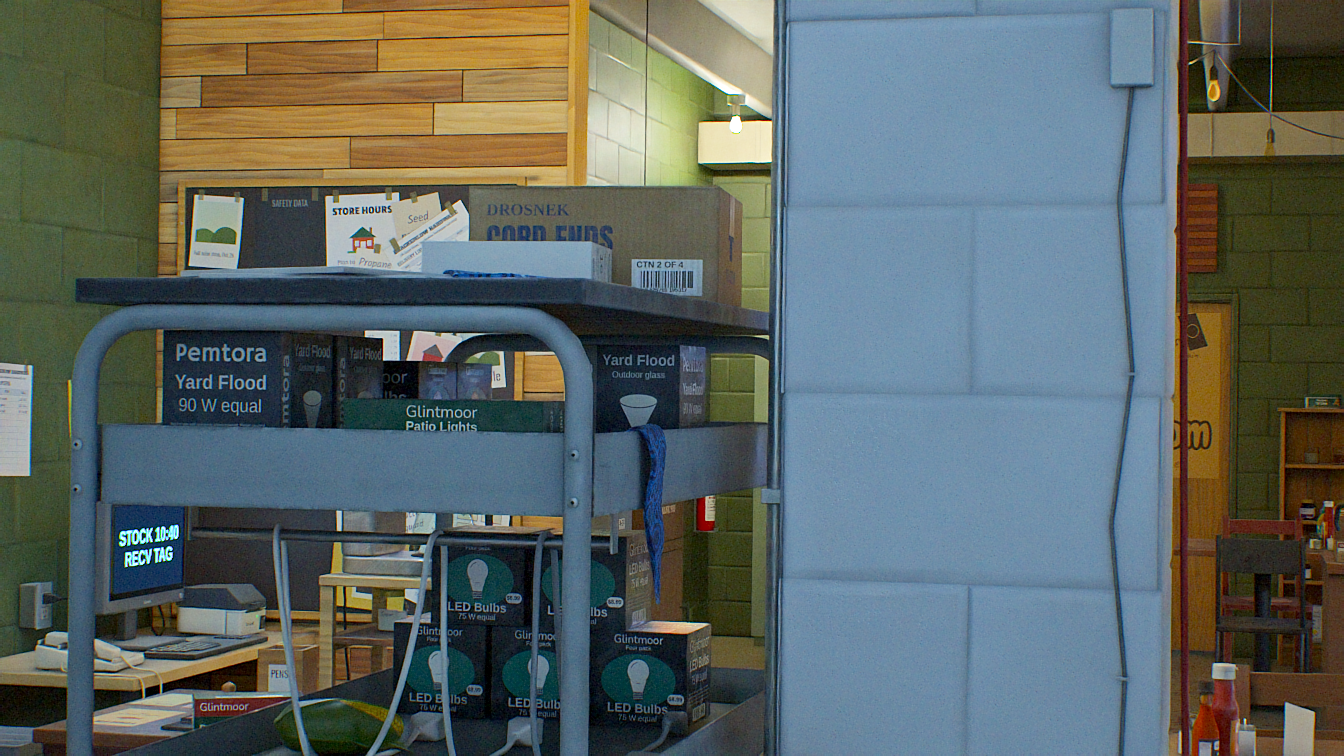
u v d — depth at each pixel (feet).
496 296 6.404
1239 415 39.559
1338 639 26.633
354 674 19.837
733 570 41.832
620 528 30.199
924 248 7.730
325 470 6.595
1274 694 15.634
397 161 19.781
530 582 8.978
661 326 8.397
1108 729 7.559
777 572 7.954
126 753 7.098
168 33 20.365
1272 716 32.255
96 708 19.362
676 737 8.518
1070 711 7.591
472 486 6.480
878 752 7.756
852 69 7.800
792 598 7.838
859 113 7.793
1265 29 36.442
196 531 7.315
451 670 8.977
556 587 7.108
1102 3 7.586
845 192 7.803
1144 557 7.535
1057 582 7.613
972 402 7.686
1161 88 7.537
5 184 17.829
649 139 37.376
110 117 19.480
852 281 7.793
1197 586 39.960
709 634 9.097
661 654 8.764
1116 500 7.549
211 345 6.895
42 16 18.352
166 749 7.365
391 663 19.751
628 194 8.424
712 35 35.512
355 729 7.943
